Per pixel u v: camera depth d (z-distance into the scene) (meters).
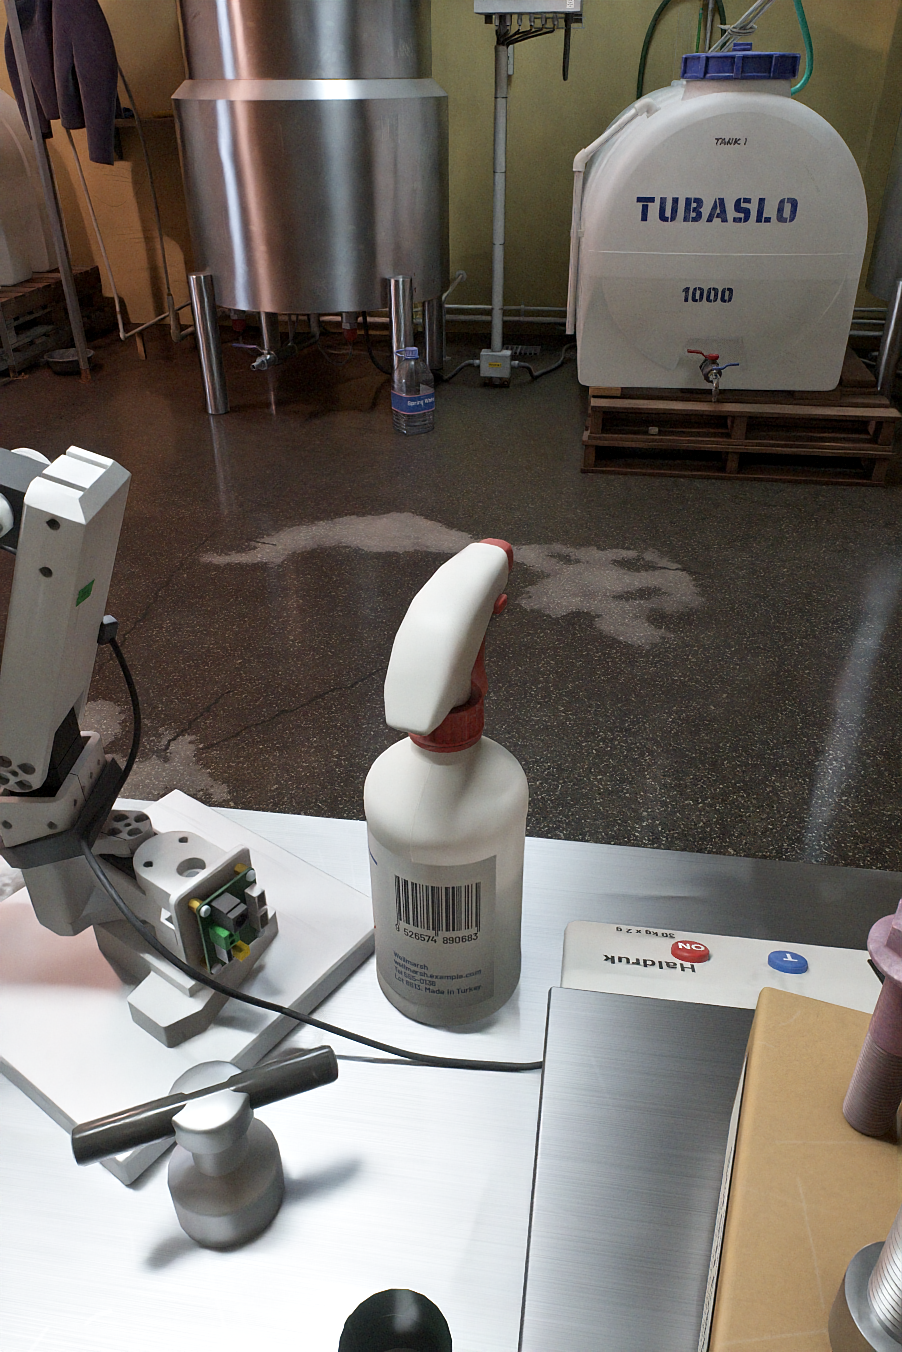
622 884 0.557
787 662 2.455
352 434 3.999
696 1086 0.377
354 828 0.600
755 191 3.121
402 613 2.686
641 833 1.911
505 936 0.458
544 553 3.012
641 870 0.567
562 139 4.951
